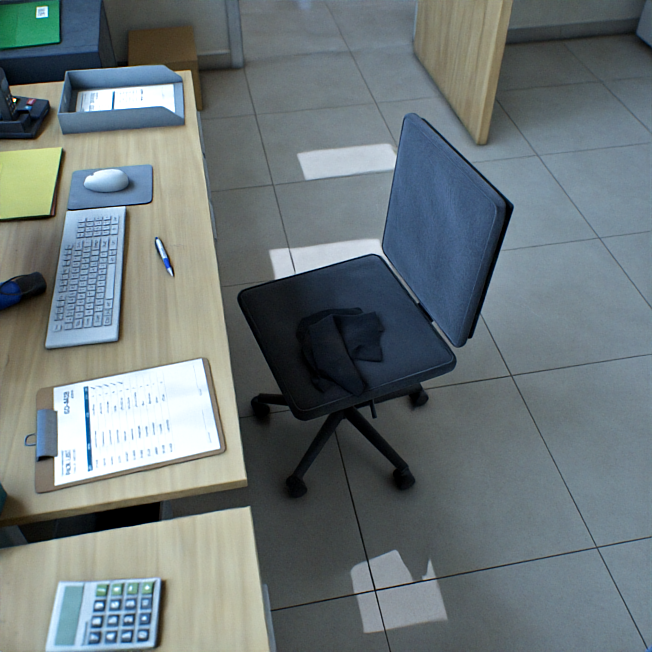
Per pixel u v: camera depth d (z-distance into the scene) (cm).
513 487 200.7
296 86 367.1
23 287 144.4
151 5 351.6
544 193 300.8
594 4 397.0
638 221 287.2
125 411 126.5
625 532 191.0
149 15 354.8
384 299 186.7
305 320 181.1
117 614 100.0
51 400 128.4
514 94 361.4
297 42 403.8
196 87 340.8
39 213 166.2
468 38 317.3
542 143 328.6
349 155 321.3
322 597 178.4
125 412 126.3
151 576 105.5
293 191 301.5
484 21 298.4
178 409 126.8
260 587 104.4
